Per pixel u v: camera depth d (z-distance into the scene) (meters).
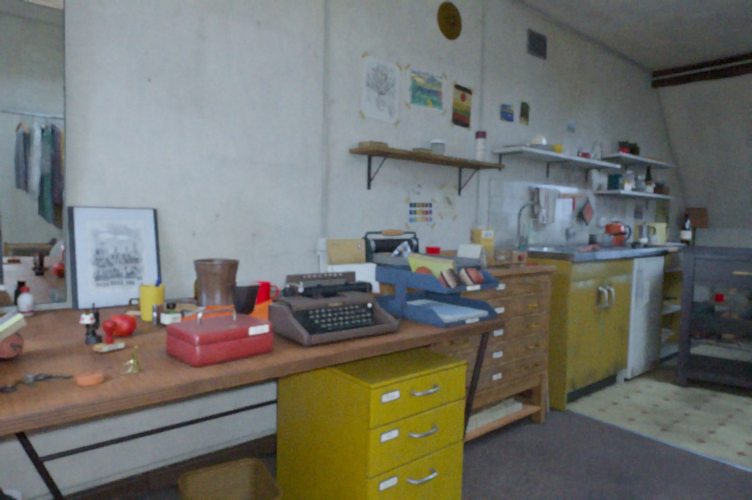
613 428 2.567
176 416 1.935
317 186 2.295
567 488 1.977
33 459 1.542
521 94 3.300
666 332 4.126
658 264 3.509
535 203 3.119
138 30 1.765
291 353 1.173
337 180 2.367
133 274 1.750
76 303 1.626
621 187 3.954
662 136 4.881
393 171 2.597
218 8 1.946
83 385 0.921
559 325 2.784
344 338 1.290
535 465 2.157
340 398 1.451
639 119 4.514
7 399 0.848
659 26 3.560
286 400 1.695
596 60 3.932
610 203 4.221
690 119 4.729
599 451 2.304
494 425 2.346
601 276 2.962
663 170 4.949
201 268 1.704
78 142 1.666
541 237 3.549
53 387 0.910
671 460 2.232
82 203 1.684
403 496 1.446
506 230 3.268
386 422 1.384
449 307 1.696
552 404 2.827
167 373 1.005
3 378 0.953
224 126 1.990
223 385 1.011
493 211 3.164
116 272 1.716
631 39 3.823
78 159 1.668
